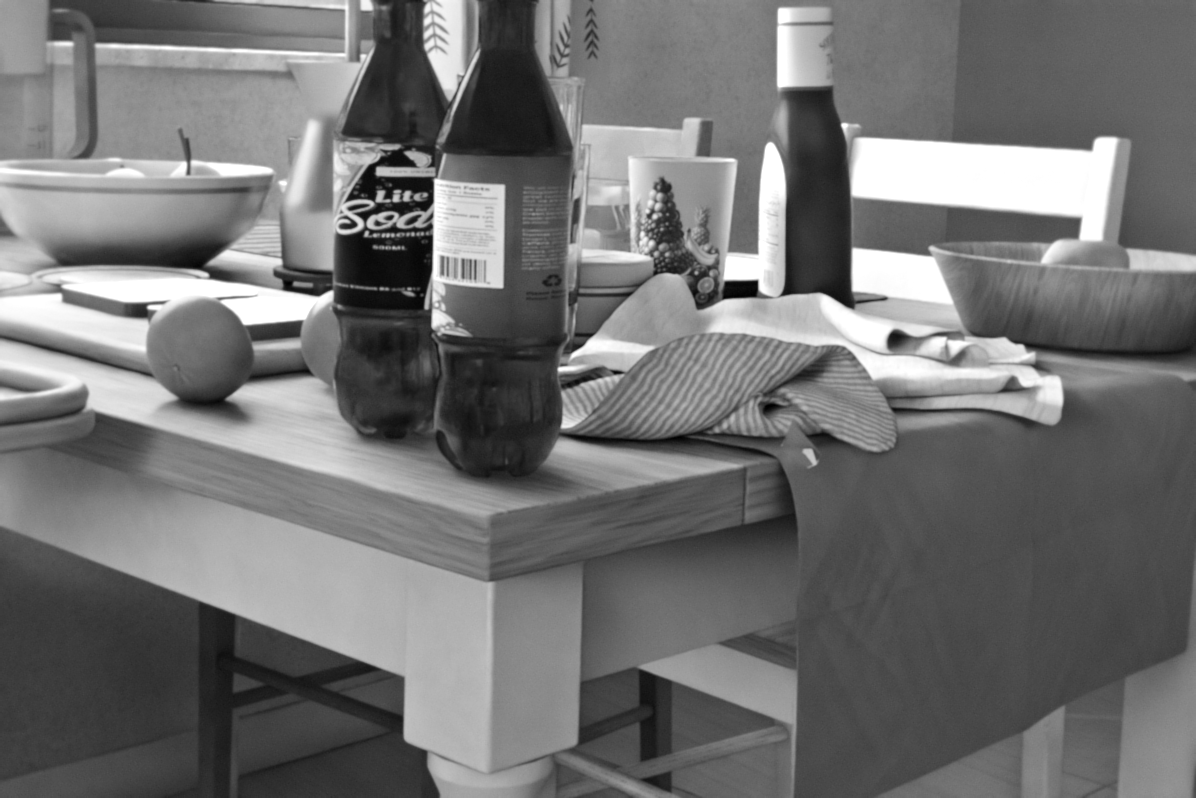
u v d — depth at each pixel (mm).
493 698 872
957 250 1479
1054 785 1923
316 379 1123
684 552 981
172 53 2250
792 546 1048
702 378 961
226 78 2351
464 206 834
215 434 946
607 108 2844
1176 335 1341
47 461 1163
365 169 913
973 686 1056
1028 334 1364
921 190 2019
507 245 833
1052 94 3356
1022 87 3397
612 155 2251
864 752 990
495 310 838
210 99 2338
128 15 2321
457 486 845
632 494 855
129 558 1107
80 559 2297
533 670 889
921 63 3408
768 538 1031
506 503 814
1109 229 1844
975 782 2572
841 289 1371
